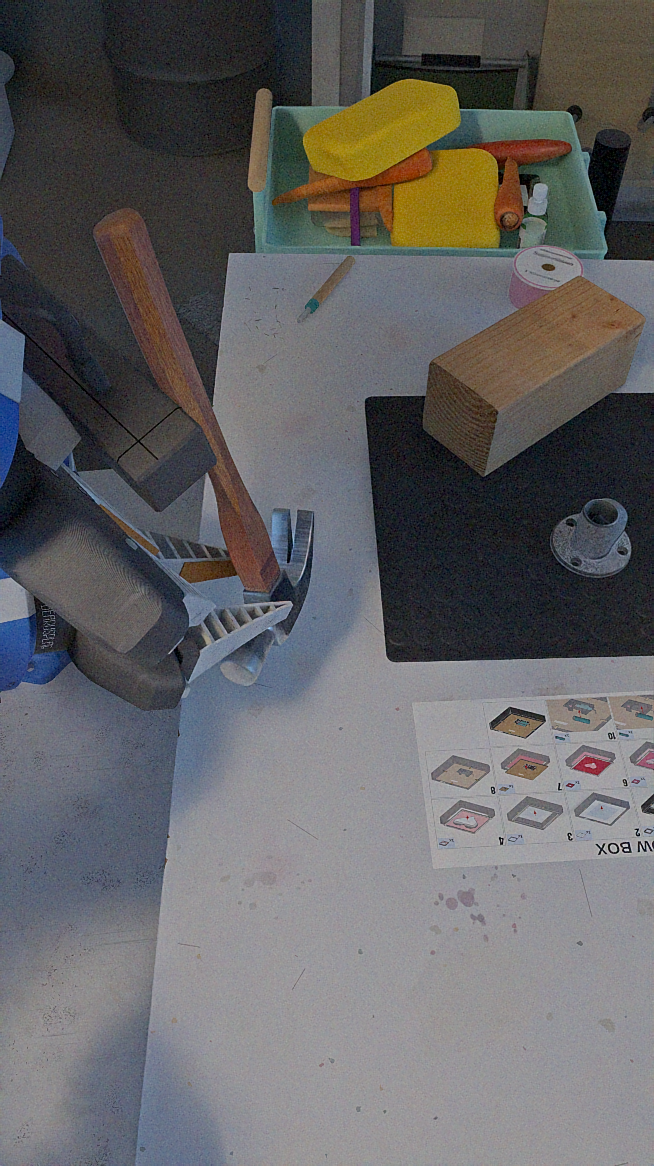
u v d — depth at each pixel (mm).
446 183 1355
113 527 412
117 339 2317
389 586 907
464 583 910
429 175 1368
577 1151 647
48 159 2755
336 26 2573
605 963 718
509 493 974
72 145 2798
